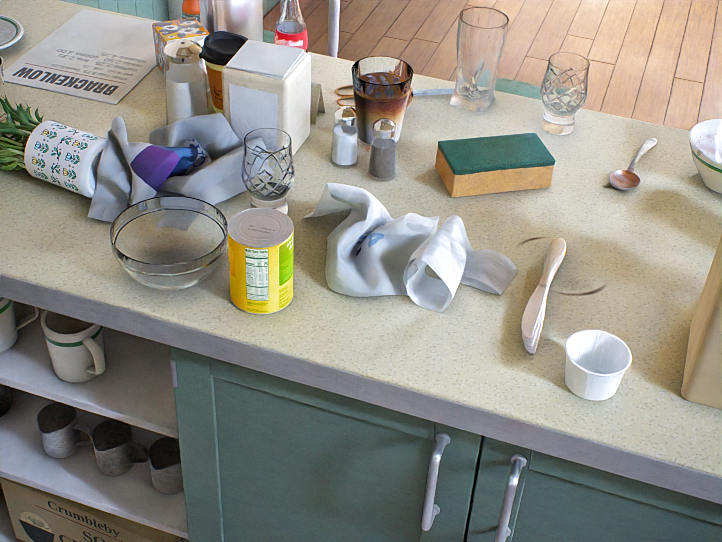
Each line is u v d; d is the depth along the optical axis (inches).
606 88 142.04
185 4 85.20
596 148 60.03
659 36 155.98
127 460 63.73
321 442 49.84
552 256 50.30
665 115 137.06
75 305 48.19
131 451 63.83
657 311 48.62
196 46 56.70
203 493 55.34
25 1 72.02
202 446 52.85
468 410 43.47
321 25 153.49
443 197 55.30
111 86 62.92
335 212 53.74
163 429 55.60
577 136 61.01
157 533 65.17
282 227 45.83
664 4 165.46
